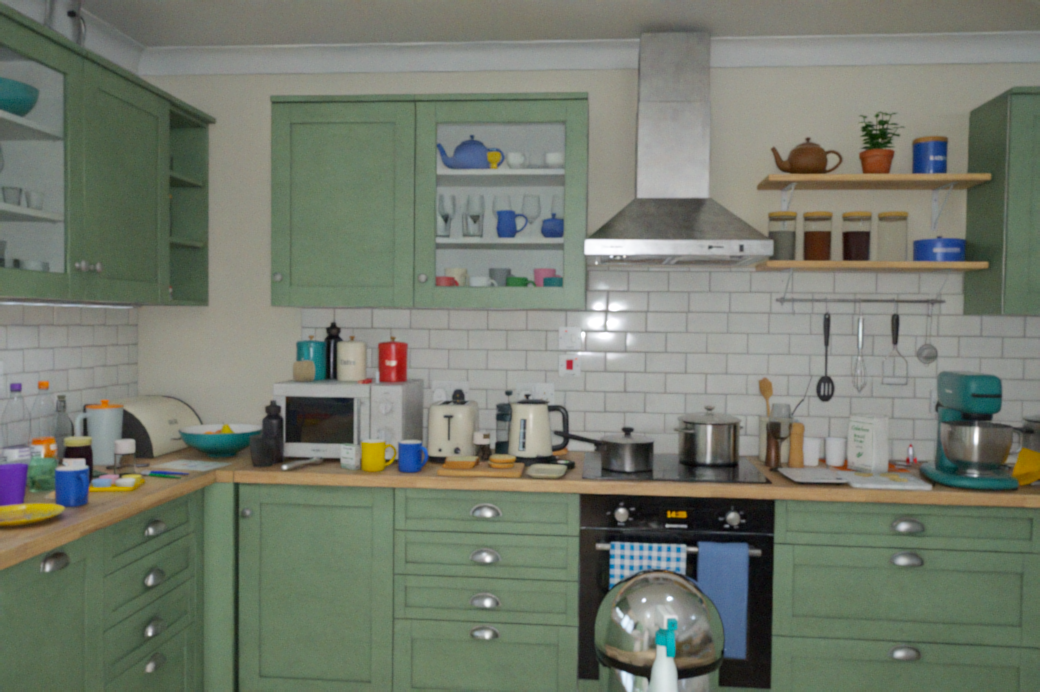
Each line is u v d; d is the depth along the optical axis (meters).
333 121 2.984
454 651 2.742
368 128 2.982
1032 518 2.562
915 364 3.133
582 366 3.246
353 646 2.773
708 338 3.199
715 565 2.549
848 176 2.928
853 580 2.621
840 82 3.134
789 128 3.155
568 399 3.254
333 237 3.005
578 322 3.242
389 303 2.985
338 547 2.768
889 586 2.611
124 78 2.731
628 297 3.222
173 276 3.360
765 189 3.148
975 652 2.586
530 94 2.907
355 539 2.762
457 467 2.729
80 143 2.500
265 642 2.800
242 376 3.376
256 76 3.335
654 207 2.909
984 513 2.572
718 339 3.196
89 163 2.545
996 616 2.585
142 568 2.390
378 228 2.989
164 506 2.505
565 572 2.694
